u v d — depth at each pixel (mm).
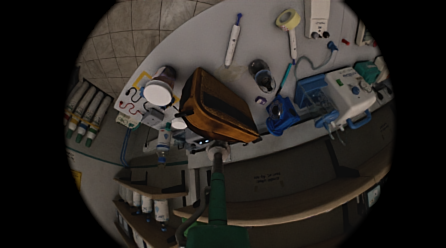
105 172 782
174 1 434
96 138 794
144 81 249
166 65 229
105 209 507
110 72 743
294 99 438
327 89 298
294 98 431
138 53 735
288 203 286
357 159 289
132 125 907
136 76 225
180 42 186
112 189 774
